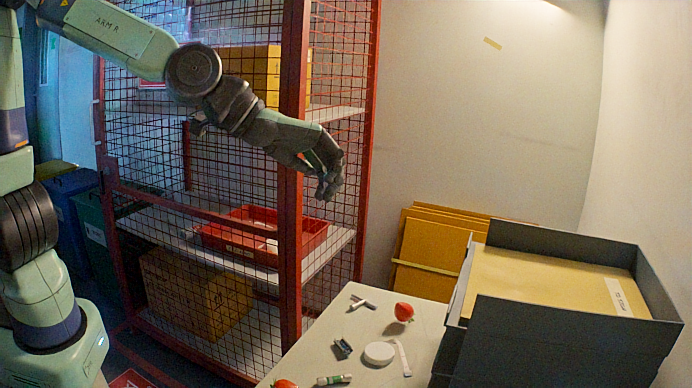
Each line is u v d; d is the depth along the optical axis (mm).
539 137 1177
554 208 1212
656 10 523
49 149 2881
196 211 1104
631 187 703
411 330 676
